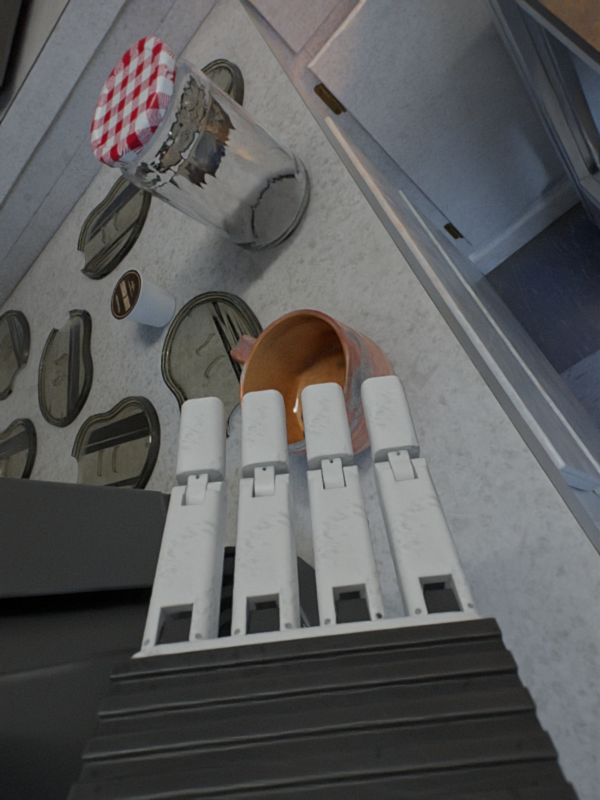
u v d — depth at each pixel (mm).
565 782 74
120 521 387
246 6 594
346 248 398
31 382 706
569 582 258
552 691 253
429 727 84
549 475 278
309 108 468
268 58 517
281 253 444
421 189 912
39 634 319
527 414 439
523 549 274
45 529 342
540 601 264
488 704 84
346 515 138
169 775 80
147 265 580
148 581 374
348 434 161
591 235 1058
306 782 78
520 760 77
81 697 310
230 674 96
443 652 95
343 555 128
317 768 79
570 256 1075
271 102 498
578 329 1035
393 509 138
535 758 77
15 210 721
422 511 136
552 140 831
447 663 92
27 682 296
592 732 240
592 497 537
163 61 323
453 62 744
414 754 79
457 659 92
